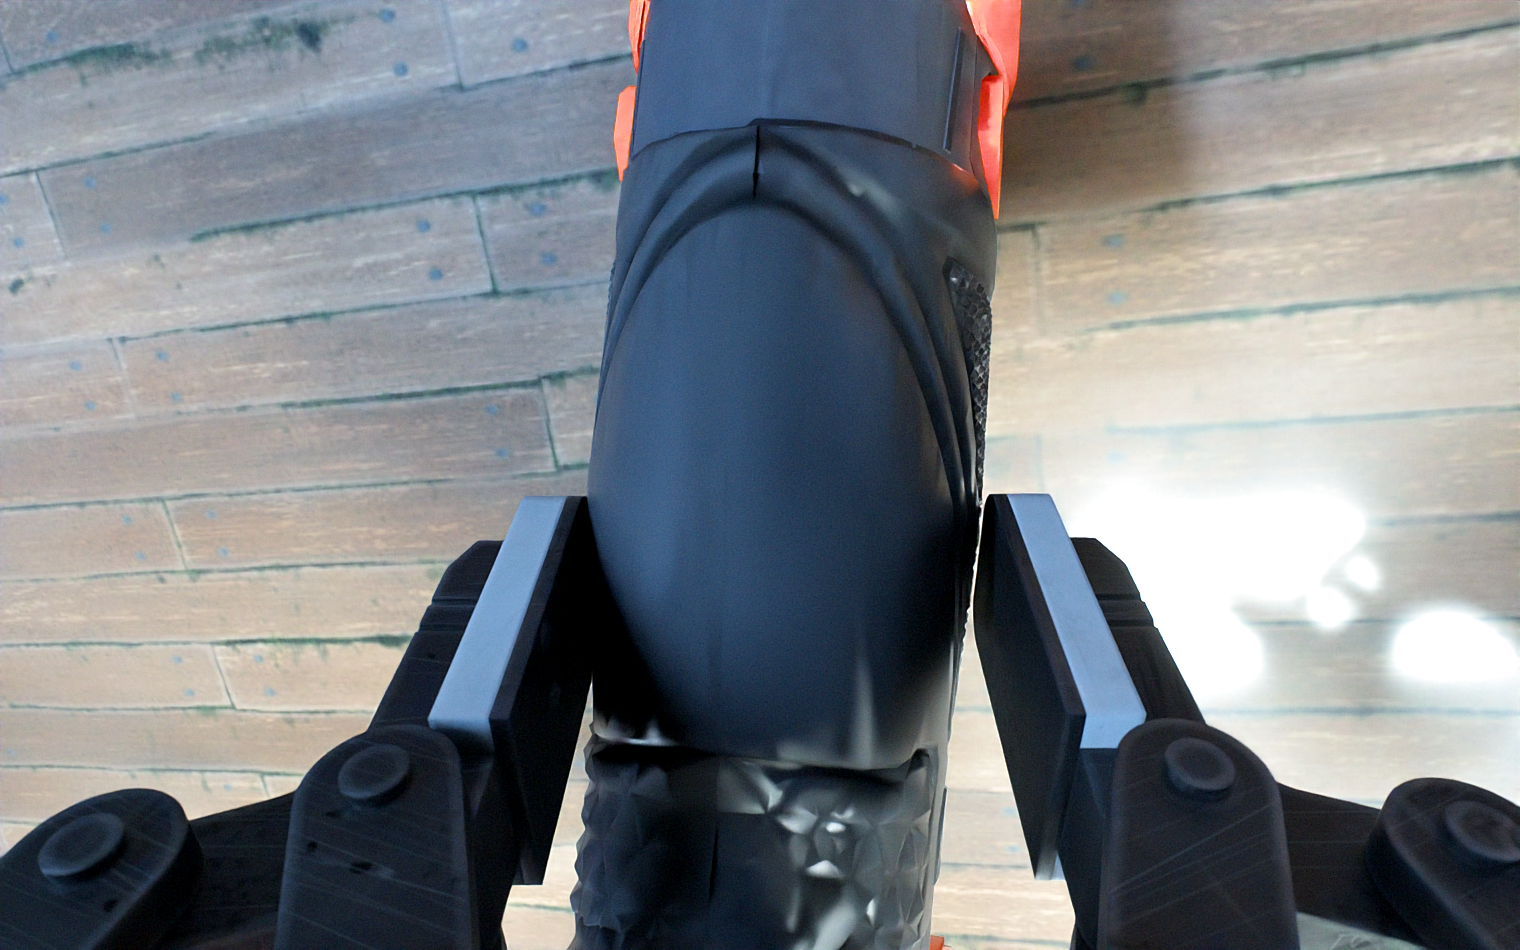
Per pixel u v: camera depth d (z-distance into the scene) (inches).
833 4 3.94
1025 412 6.86
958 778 7.94
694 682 3.76
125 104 7.79
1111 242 6.37
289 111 7.47
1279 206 6.08
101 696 10.06
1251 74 5.89
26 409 9.06
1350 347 6.23
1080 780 3.26
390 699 3.45
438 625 3.80
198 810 10.26
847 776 3.83
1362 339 6.20
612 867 3.89
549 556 3.93
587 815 4.21
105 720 10.16
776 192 3.81
